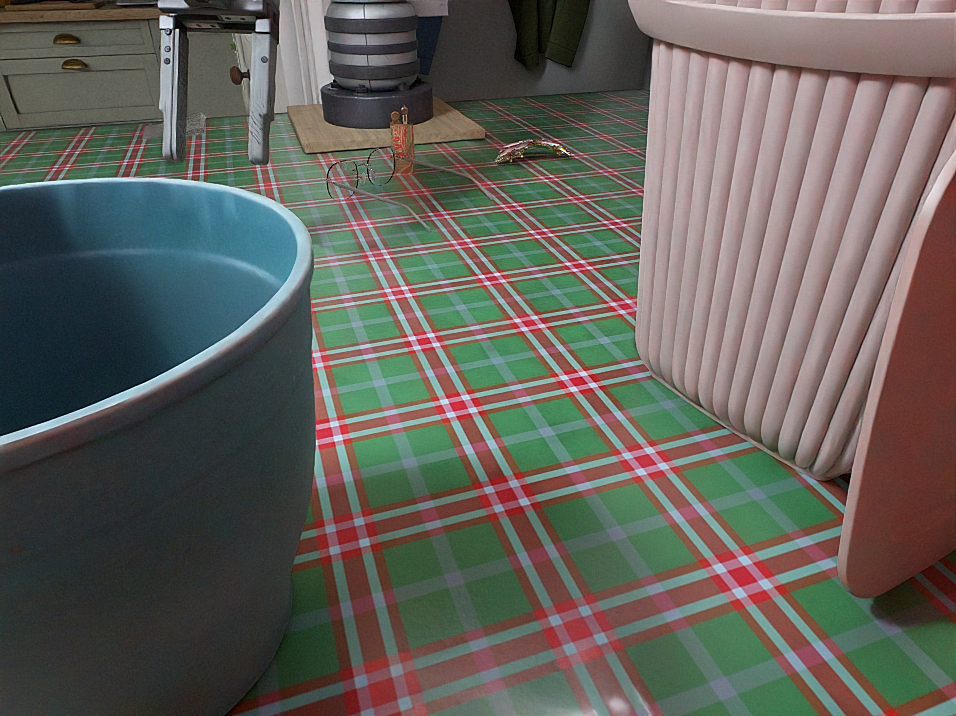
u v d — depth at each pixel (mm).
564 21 1972
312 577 300
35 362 278
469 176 752
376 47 934
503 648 269
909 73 232
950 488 297
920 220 200
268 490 191
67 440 129
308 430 216
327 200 748
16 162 879
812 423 325
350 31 923
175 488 157
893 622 280
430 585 296
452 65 2036
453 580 298
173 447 151
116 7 2927
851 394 306
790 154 281
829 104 260
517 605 287
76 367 287
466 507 337
